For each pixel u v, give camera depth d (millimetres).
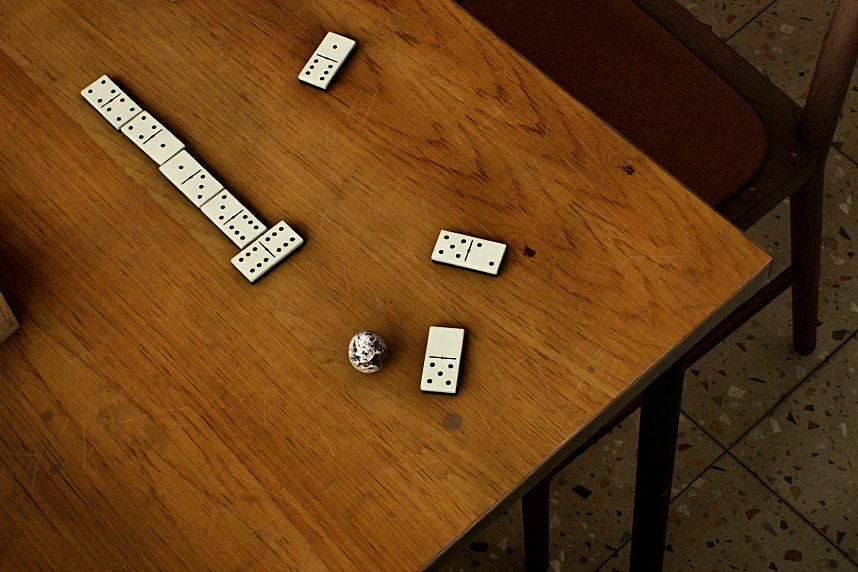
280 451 1122
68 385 1158
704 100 1596
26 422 1146
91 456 1129
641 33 1644
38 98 1290
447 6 1310
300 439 1125
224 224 1209
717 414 1938
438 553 1078
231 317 1178
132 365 1163
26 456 1132
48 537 1101
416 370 1146
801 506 1873
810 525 1861
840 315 1994
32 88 1296
